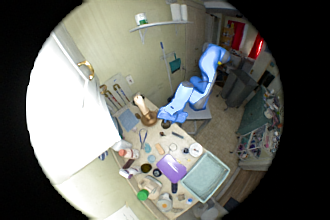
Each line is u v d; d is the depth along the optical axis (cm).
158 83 129.5
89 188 17.6
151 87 124.8
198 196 30.5
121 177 41.8
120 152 43.4
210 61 32.7
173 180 37.0
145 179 41.2
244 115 114.7
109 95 84.6
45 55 5.2
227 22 123.0
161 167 43.6
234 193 52.8
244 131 93.8
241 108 141.7
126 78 84.8
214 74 33.7
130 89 101.7
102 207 13.8
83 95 18.2
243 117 115.1
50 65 6.7
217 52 30.0
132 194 33.9
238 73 114.5
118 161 53.2
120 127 82.6
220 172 38.0
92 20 29.8
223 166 36.6
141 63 88.4
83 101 16.3
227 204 44.6
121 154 42.5
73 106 10.7
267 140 38.9
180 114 48.5
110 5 28.1
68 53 16.8
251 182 48.0
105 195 20.5
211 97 184.2
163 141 65.6
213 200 41.4
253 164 49.6
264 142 38.1
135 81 99.3
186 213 35.6
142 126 78.6
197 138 137.7
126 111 94.8
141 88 113.0
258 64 81.0
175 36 88.5
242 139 93.3
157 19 59.2
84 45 39.7
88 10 21.7
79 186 14.6
